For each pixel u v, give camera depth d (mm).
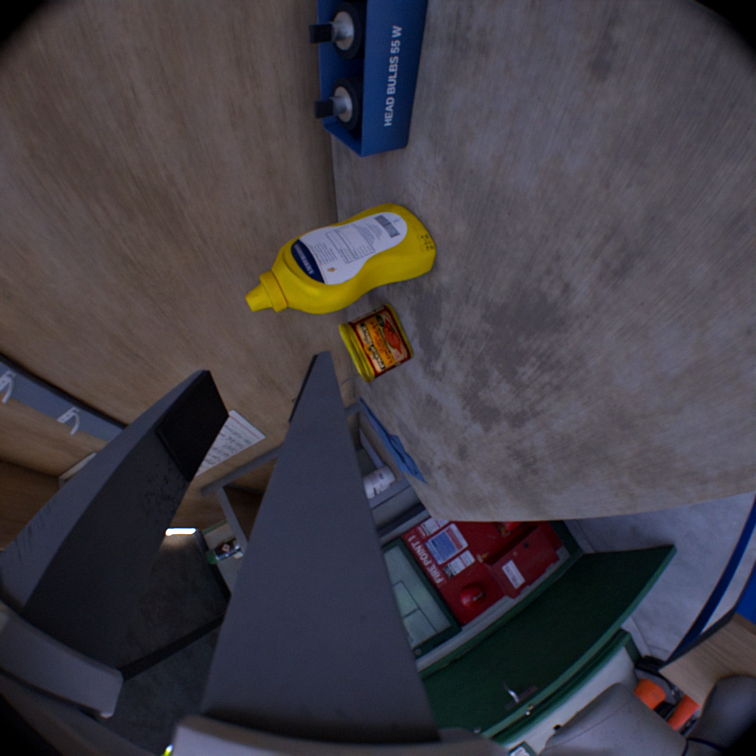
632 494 201
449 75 156
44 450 448
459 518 737
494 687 970
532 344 248
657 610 1131
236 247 427
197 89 211
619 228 130
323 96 223
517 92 128
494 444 396
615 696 216
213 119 252
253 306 276
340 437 55
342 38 147
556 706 1243
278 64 230
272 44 205
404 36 139
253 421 932
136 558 53
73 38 80
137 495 58
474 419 416
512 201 188
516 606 1603
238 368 679
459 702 990
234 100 245
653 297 131
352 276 273
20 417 353
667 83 58
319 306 280
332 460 50
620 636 1458
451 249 280
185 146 260
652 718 159
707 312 103
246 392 778
